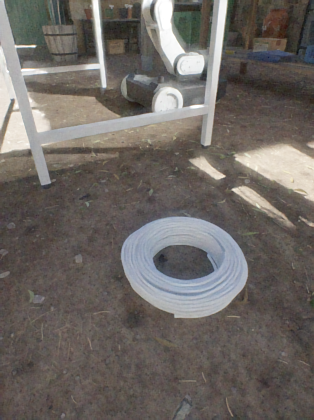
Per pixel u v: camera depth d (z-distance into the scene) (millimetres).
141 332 580
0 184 1105
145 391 488
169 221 767
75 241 818
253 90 2390
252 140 1451
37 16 5872
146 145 1412
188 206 960
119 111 1923
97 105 2062
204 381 500
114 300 647
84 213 933
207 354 541
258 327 586
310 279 691
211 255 748
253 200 984
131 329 586
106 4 4627
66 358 538
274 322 595
